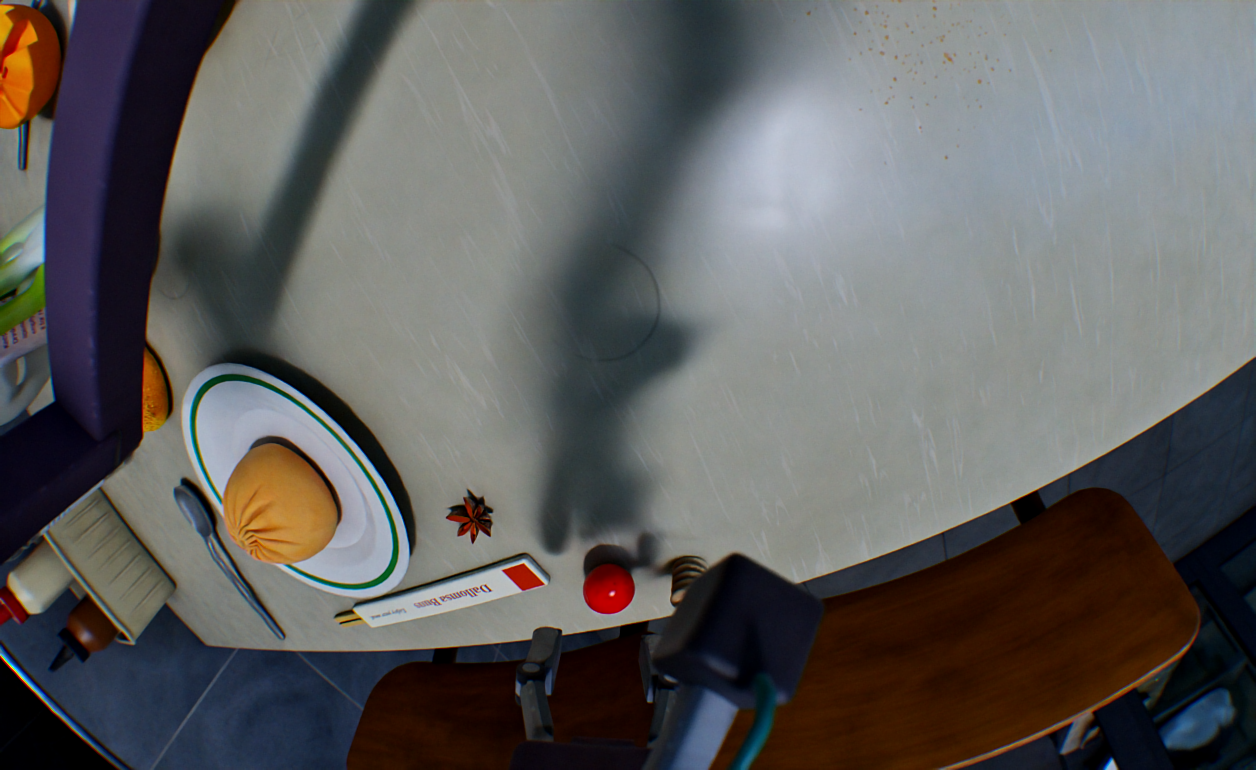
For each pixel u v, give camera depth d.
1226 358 0.173
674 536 0.263
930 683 0.324
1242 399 0.828
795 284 0.202
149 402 0.266
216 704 0.457
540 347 0.229
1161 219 0.158
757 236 0.197
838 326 0.206
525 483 0.262
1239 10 0.103
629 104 0.184
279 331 0.249
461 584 0.296
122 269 0.087
